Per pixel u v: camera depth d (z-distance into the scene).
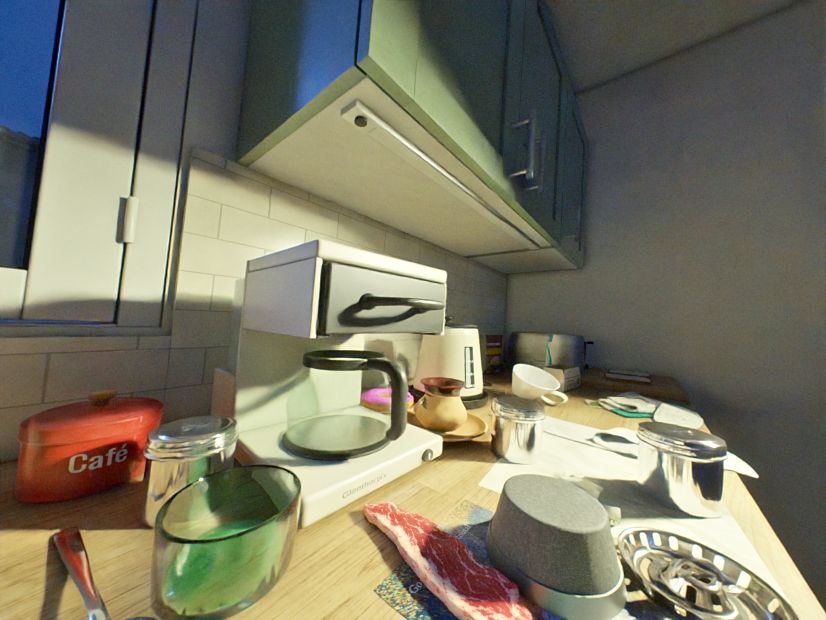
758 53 0.943
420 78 0.335
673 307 1.022
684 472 0.274
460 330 0.602
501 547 0.202
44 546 0.204
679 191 1.039
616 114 1.183
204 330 0.449
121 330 0.386
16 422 0.316
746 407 0.895
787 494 0.832
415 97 0.328
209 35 0.453
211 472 0.243
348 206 0.645
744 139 0.947
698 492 0.269
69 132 0.350
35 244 0.332
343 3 0.306
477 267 1.162
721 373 0.935
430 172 0.464
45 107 0.343
